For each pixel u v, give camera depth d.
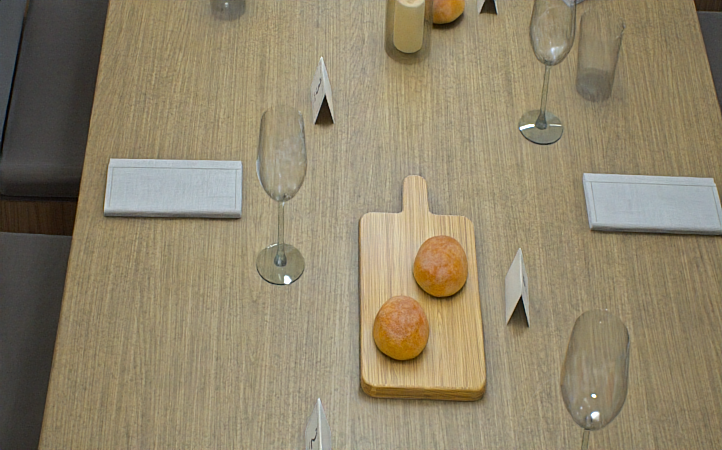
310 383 2.082
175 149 2.369
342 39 2.564
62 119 2.849
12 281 2.583
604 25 2.622
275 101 2.453
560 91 2.505
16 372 2.458
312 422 2.003
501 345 2.143
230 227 2.266
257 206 2.297
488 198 2.334
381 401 2.068
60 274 2.599
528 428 2.051
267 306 2.168
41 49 2.975
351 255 2.241
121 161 2.332
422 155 2.389
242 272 2.208
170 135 2.389
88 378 2.069
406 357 2.078
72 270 2.195
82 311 2.145
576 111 2.474
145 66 2.492
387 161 2.376
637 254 2.272
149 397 2.053
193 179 2.309
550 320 2.179
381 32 2.581
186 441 2.009
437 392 2.066
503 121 2.450
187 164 2.335
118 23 2.560
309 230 2.270
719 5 3.328
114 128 2.392
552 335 2.160
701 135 2.451
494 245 2.269
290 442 2.016
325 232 2.269
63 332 2.119
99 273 2.193
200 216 2.274
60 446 1.995
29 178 2.759
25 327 2.519
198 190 2.294
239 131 2.403
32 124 2.836
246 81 2.481
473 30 2.597
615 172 2.385
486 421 2.055
